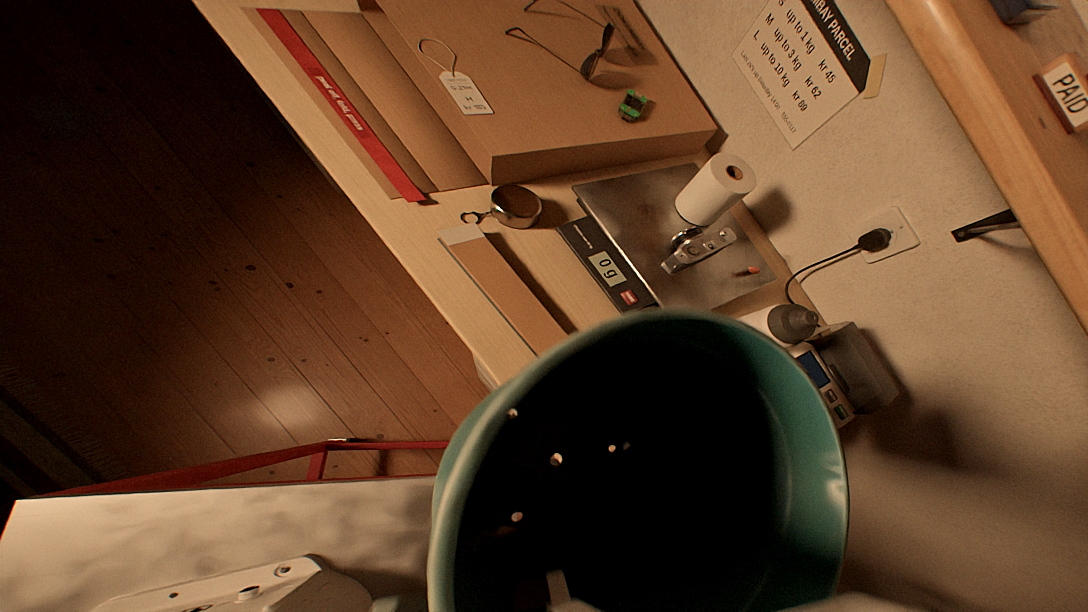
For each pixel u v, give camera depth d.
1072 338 0.473
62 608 0.325
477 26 0.480
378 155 0.458
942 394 0.650
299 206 1.142
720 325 0.156
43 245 0.909
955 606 0.980
